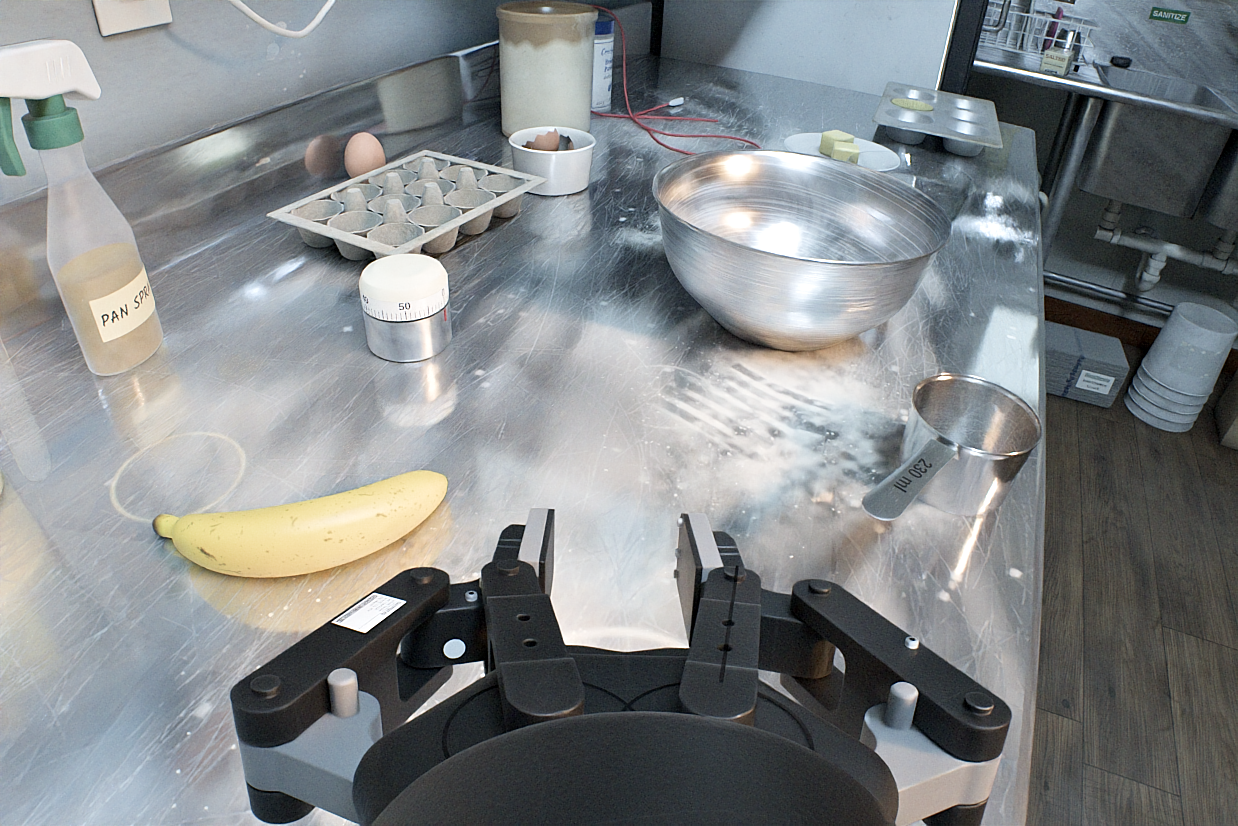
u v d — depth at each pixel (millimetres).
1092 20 1995
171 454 440
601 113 1064
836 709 153
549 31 860
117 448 441
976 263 734
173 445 447
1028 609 379
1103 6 1982
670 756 74
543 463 457
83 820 261
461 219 662
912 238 592
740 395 525
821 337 530
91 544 376
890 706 128
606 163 899
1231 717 1290
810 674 163
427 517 414
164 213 627
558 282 645
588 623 363
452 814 71
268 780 115
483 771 76
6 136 385
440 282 520
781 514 431
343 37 807
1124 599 1535
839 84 1400
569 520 419
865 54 1350
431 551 394
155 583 360
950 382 467
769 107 1168
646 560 398
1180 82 1944
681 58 1507
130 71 596
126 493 410
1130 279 2374
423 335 525
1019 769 304
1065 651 1422
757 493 445
